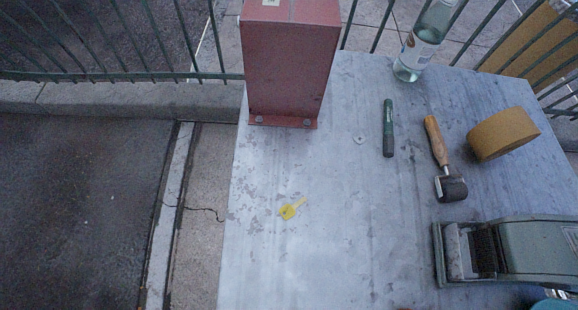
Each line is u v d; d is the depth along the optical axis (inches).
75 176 48.08
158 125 54.13
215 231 45.73
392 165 18.86
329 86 21.62
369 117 20.53
